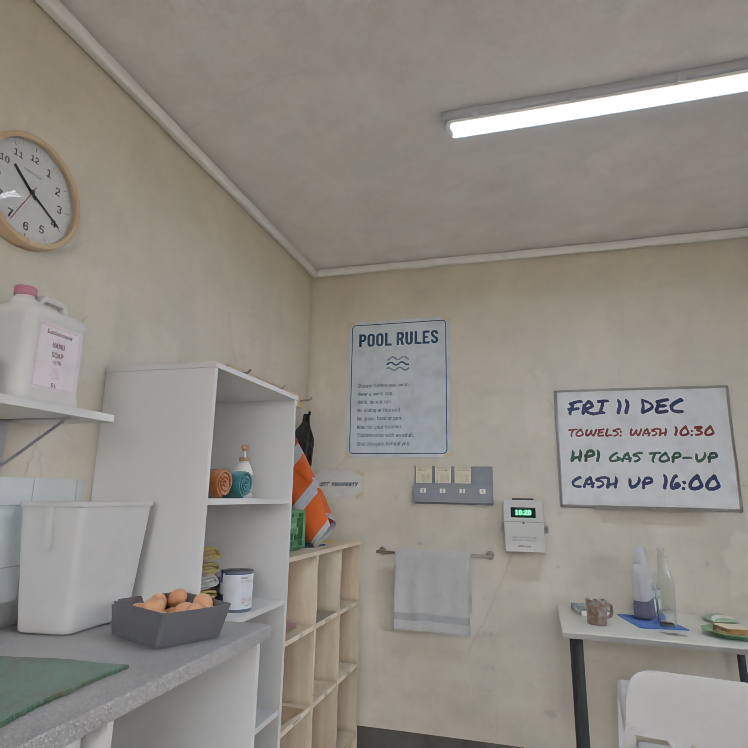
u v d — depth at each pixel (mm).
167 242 2168
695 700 1633
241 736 1441
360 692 3021
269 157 2406
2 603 1443
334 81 1965
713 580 2713
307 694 2408
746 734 1600
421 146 2313
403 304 3404
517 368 3149
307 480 2725
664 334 2988
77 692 982
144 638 1281
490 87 1983
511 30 1748
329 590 2793
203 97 2058
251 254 2818
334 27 1745
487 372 3188
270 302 3001
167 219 2175
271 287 3020
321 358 3472
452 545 3049
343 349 3446
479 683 2882
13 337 1352
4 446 1472
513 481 3034
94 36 1807
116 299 1890
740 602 2670
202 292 2382
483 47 1812
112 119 1915
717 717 1618
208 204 2458
